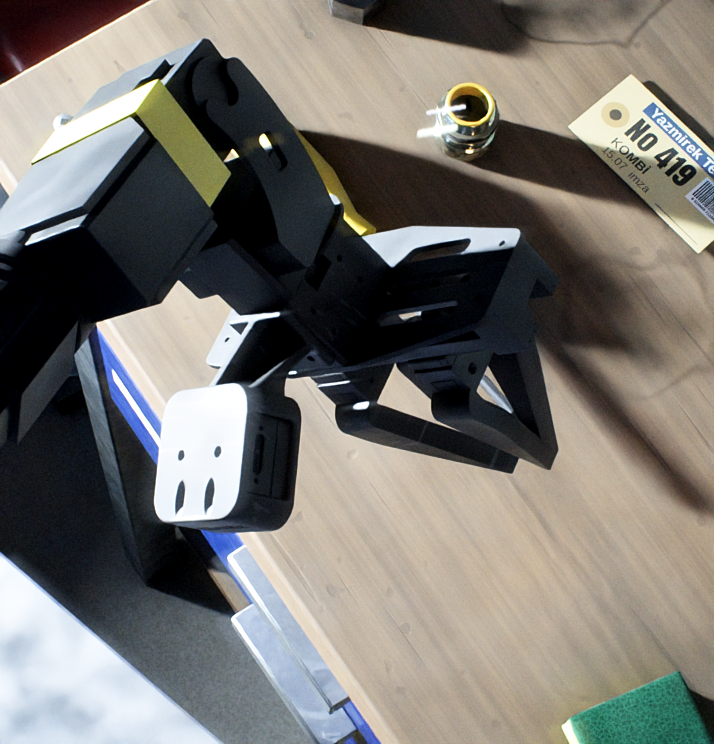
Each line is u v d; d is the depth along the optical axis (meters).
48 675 0.914
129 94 0.630
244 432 0.638
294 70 1.006
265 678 1.775
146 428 1.188
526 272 0.665
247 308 0.678
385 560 0.914
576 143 0.999
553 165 0.993
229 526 0.652
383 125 0.997
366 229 0.946
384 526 0.920
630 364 0.956
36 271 0.578
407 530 0.920
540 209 0.984
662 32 1.026
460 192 0.985
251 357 0.671
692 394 0.952
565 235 0.979
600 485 0.933
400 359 0.703
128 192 0.578
